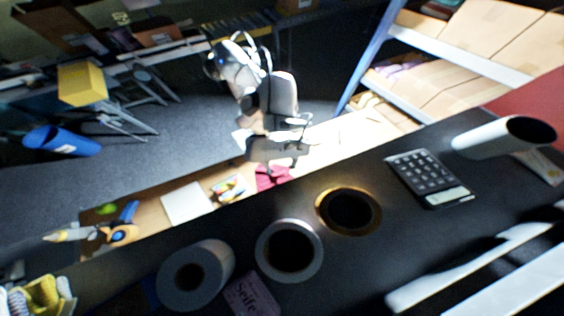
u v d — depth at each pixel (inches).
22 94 59.71
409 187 13.19
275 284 11.14
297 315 10.39
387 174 14.22
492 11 23.54
